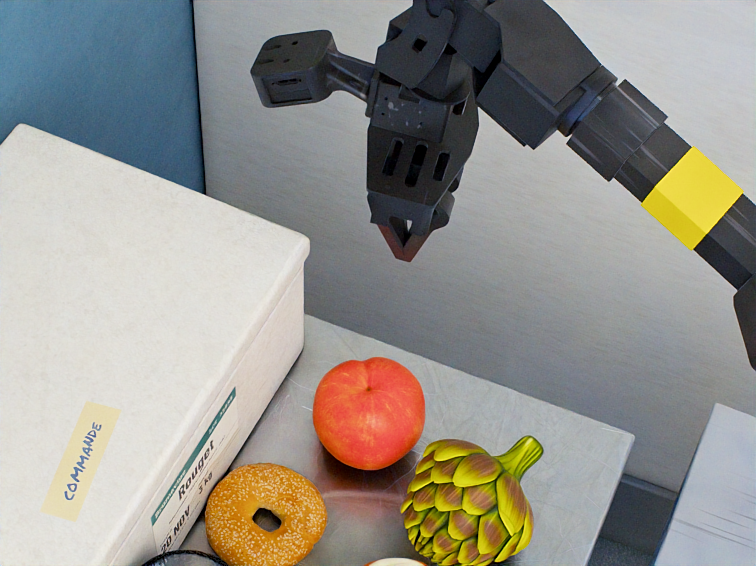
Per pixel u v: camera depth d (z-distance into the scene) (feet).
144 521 3.406
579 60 2.876
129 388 3.480
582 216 5.430
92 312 3.595
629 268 5.541
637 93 2.904
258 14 5.290
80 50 4.690
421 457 3.906
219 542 3.673
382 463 3.761
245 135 5.839
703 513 3.982
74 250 3.697
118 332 3.566
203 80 5.684
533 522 3.614
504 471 3.590
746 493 4.019
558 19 2.919
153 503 3.416
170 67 5.431
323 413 3.739
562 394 6.310
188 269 3.674
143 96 5.295
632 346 5.881
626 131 2.857
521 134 2.862
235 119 5.788
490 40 2.880
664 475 6.462
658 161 2.862
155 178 3.833
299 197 6.003
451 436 3.943
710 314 5.550
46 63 4.503
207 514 3.736
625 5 4.602
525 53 2.828
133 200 3.790
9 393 3.462
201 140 5.996
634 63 4.772
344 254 6.173
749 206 2.873
